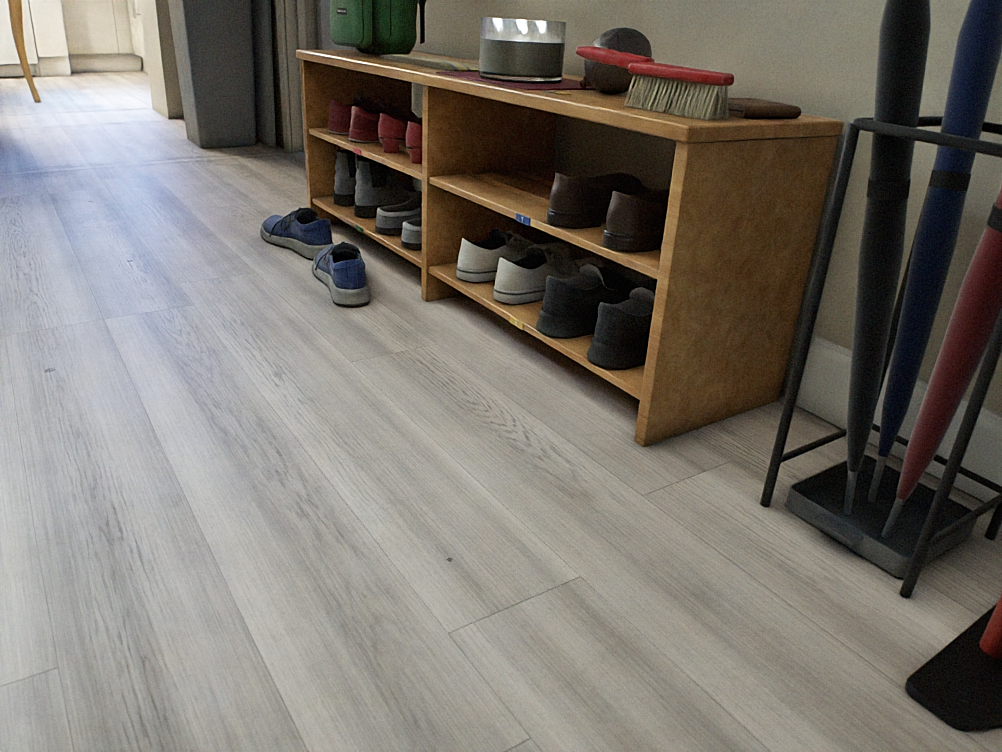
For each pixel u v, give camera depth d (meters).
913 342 0.946
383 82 2.111
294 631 0.778
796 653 0.784
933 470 1.105
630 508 1.005
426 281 1.635
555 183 1.215
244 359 1.353
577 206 1.214
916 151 1.041
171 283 1.686
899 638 0.808
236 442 1.102
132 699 0.688
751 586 0.876
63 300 1.565
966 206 1.000
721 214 1.038
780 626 0.819
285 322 1.515
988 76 0.838
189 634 0.765
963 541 0.970
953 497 1.063
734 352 1.182
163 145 3.214
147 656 0.735
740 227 1.072
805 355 0.922
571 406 1.255
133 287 1.652
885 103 0.777
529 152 1.650
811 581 0.888
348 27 1.791
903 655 0.786
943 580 0.898
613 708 0.711
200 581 0.837
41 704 0.675
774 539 0.958
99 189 2.457
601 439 1.164
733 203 1.043
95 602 0.796
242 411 1.184
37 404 1.169
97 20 5.945
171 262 1.817
